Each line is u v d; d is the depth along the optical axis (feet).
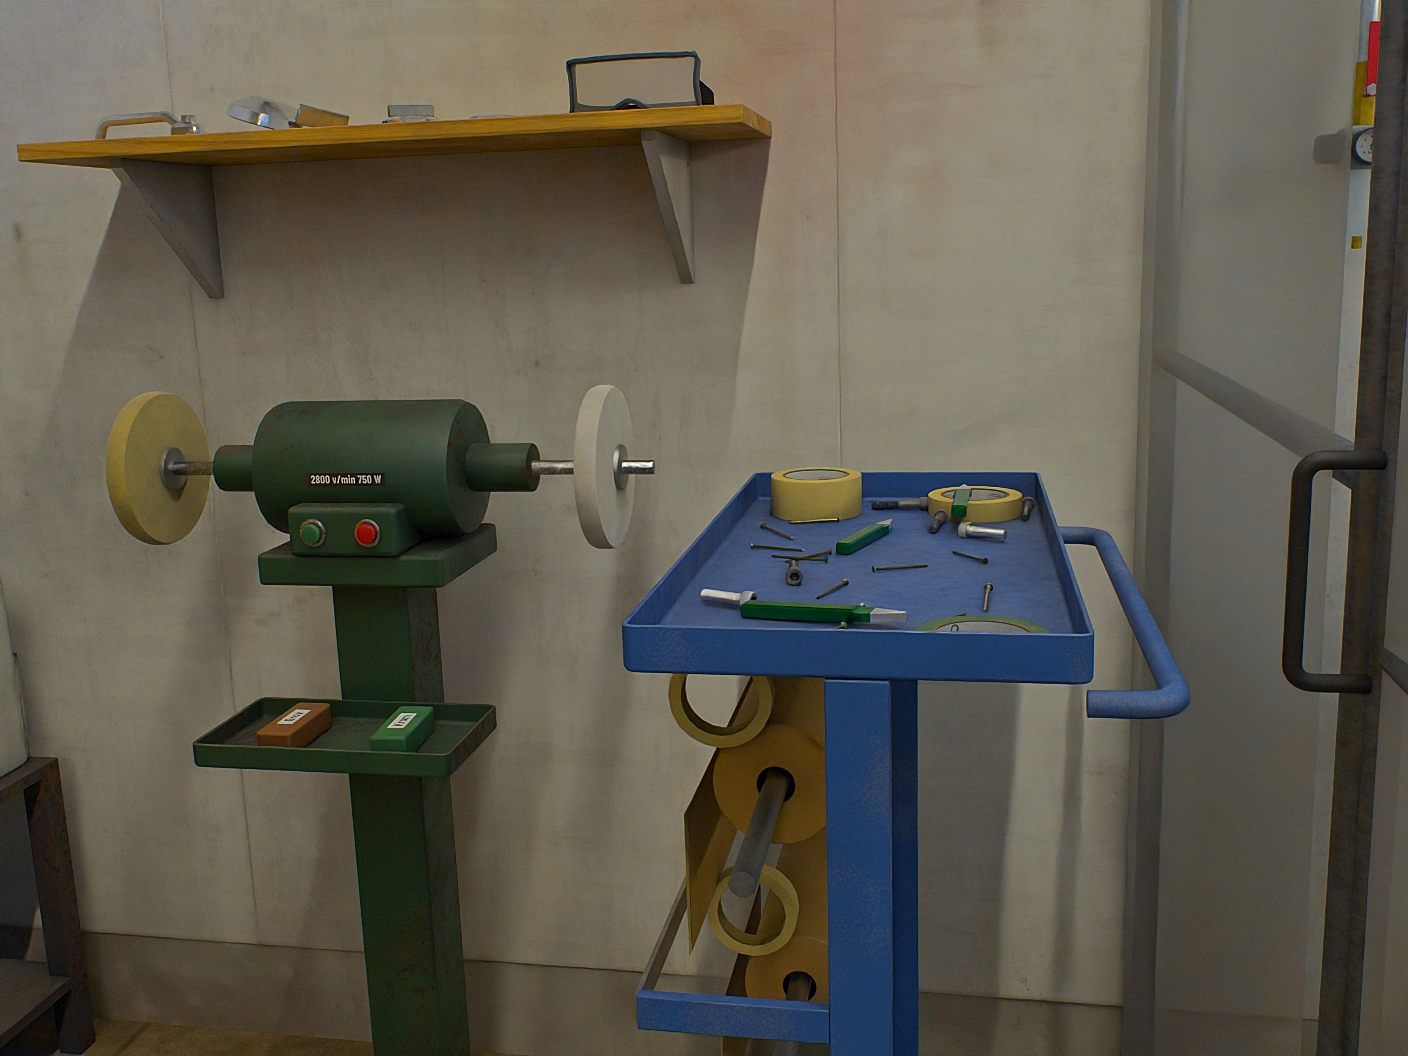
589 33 5.957
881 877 3.463
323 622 6.782
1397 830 2.615
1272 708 3.459
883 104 5.780
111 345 6.703
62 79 6.475
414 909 5.758
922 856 6.419
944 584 4.230
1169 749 4.999
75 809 7.292
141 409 5.549
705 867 4.631
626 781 6.636
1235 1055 3.836
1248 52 3.646
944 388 5.967
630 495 5.586
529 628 6.574
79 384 6.780
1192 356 4.502
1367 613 2.778
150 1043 7.293
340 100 6.233
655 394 6.223
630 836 6.691
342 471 5.300
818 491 5.221
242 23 6.250
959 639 3.301
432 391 6.428
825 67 5.795
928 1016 6.590
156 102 6.407
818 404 6.088
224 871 7.188
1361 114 5.297
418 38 6.107
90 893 7.382
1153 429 5.504
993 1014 6.523
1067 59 5.605
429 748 5.264
